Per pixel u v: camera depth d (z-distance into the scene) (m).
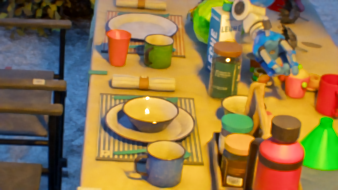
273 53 2.294
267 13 3.049
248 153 1.731
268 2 2.334
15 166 2.489
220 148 2.010
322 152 2.067
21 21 2.997
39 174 2.461
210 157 2.083
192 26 2.869
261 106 1.948
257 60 2.306
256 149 1.732
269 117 2.053
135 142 2.112
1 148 3.454
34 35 4.562
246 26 2.331
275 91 2.456
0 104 2.409
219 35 2.443
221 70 2.322
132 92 2.375
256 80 2.476
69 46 4.462
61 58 3.069
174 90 2.381
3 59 4.249
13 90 2.948
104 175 1.969
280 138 1.610
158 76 2.485
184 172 2.009
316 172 2.051
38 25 2.996
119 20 2.818
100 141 2.102
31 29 4.569
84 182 1.934
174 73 2.513
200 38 2.686
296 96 2.411
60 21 3.024
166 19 2.841
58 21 3.022
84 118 3.751
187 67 2.559
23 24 2.990
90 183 1.932
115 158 2.033
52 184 2.525
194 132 2.184
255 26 2.309
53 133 2.448
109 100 2.310
